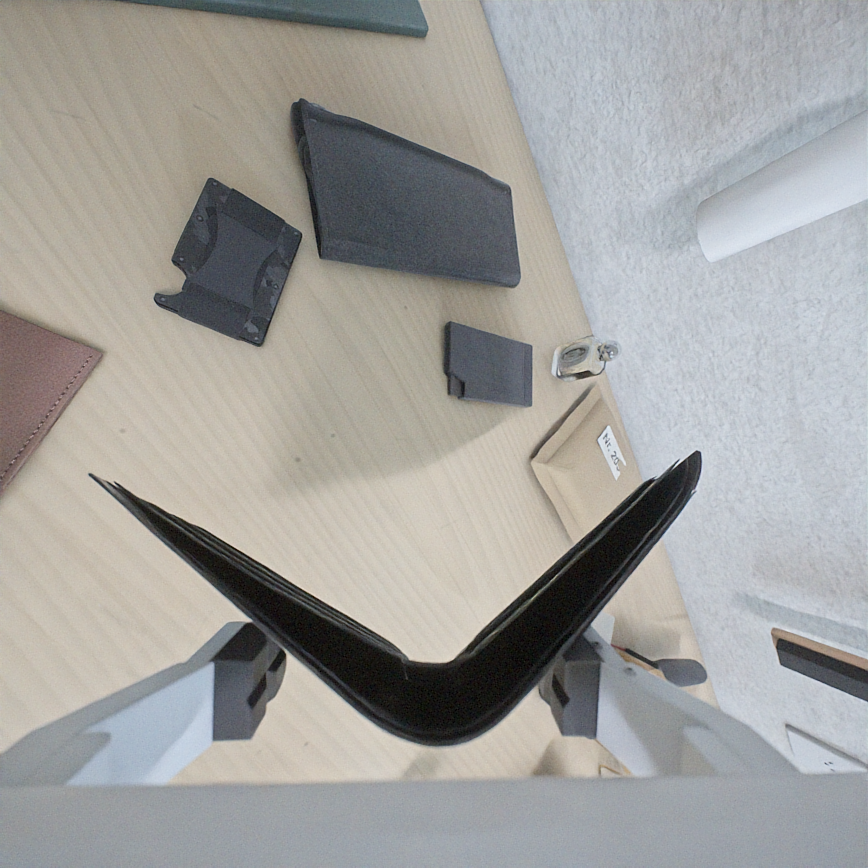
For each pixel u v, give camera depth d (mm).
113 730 52
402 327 253
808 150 191
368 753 230
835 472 306
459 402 282
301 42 217
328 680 60
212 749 181
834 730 453
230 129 193
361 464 232
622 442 377
